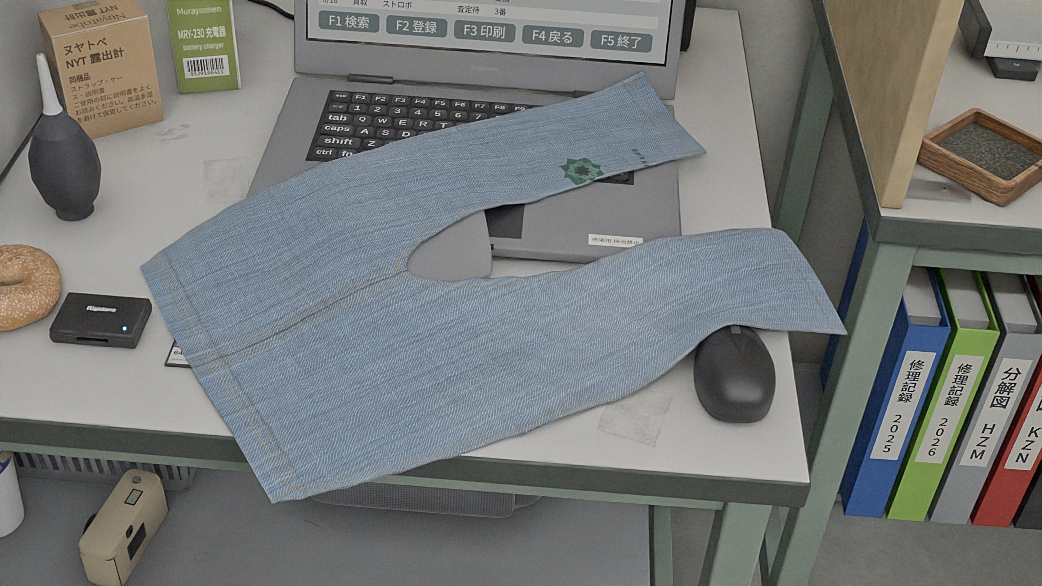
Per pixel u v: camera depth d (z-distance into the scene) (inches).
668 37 45.89
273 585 53.74
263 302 37.29
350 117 44.93
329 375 35.39
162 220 40.91
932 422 53.84
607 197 41.96
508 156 43.24
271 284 37.91
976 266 41.57
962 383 52.22
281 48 49.93
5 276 37.43
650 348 36.84
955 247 39.62
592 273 39.13
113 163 43.28
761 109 58.20
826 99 55.24
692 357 37.01
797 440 34.59
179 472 58.18
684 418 35.05
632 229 40.65
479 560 55.31
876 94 40.77
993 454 54.93
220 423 34.06
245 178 42.94
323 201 40.22
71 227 40.40
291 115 44.96
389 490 55.16
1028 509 57.16
